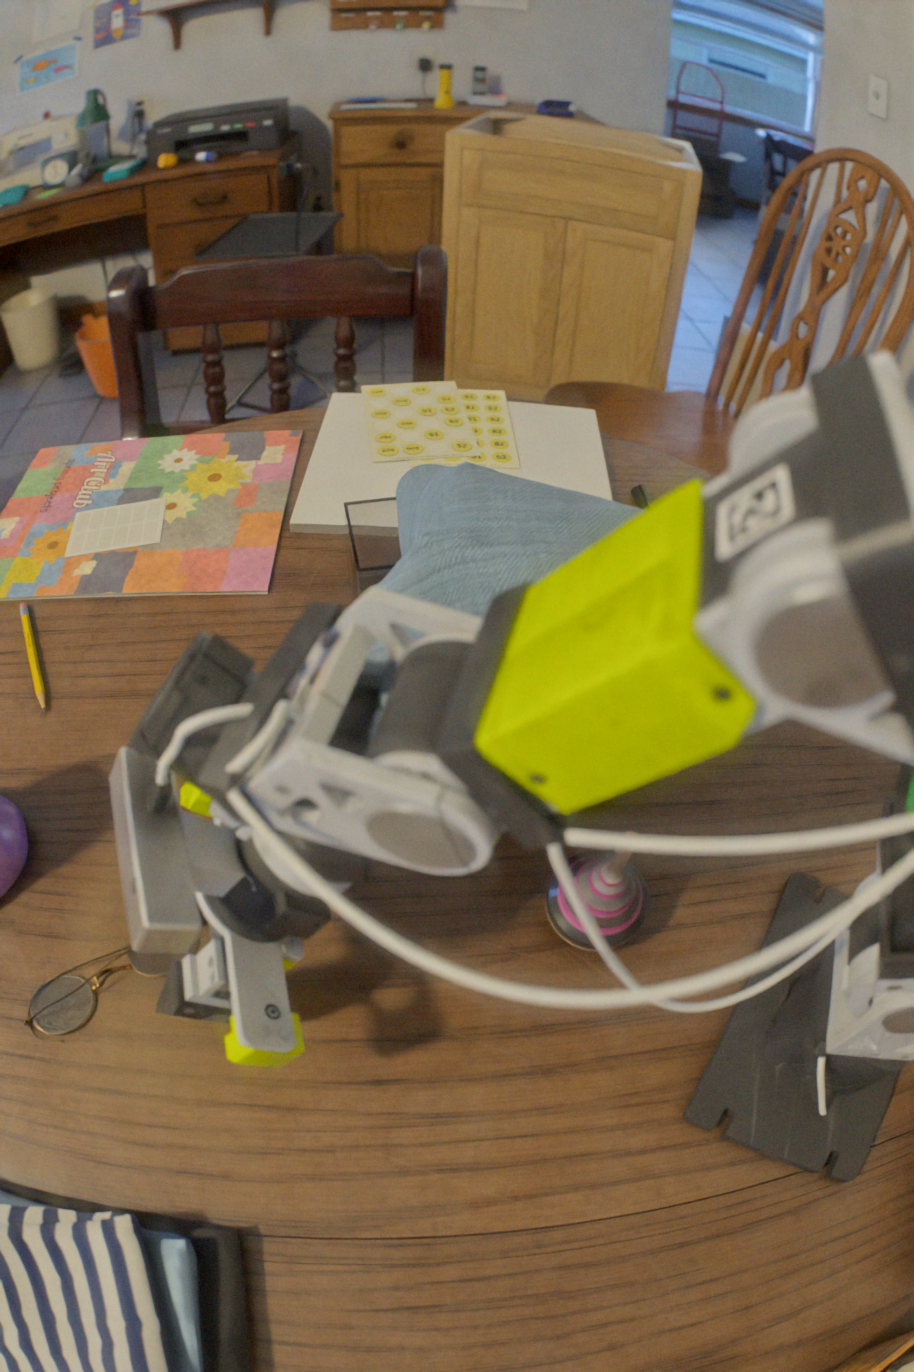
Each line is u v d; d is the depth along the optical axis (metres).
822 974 0.362
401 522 0.498
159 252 2.057
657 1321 0.293
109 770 0.513
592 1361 0.278
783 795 0.512
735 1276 0.306
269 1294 0.306
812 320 1.125
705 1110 0.369
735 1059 0.388
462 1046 0.406
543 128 1.846
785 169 3.267
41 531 0.670
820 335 1.418
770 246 3.194
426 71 2.071
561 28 1.896
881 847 0.294
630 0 1.744
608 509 0.421
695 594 0.181
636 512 0.419
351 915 0.241
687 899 0.464
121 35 1.732
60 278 2.590
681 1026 0.411
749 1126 0.360
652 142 1.787
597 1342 0.287
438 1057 0.402
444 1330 0.296
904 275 1.049
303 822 0.279
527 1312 0.303
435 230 2.289
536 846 0.251
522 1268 0.322
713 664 0.176
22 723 0.536
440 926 0.453
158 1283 0.285
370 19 1.841
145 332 0.999
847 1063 0.338
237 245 1.661
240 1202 0.342
